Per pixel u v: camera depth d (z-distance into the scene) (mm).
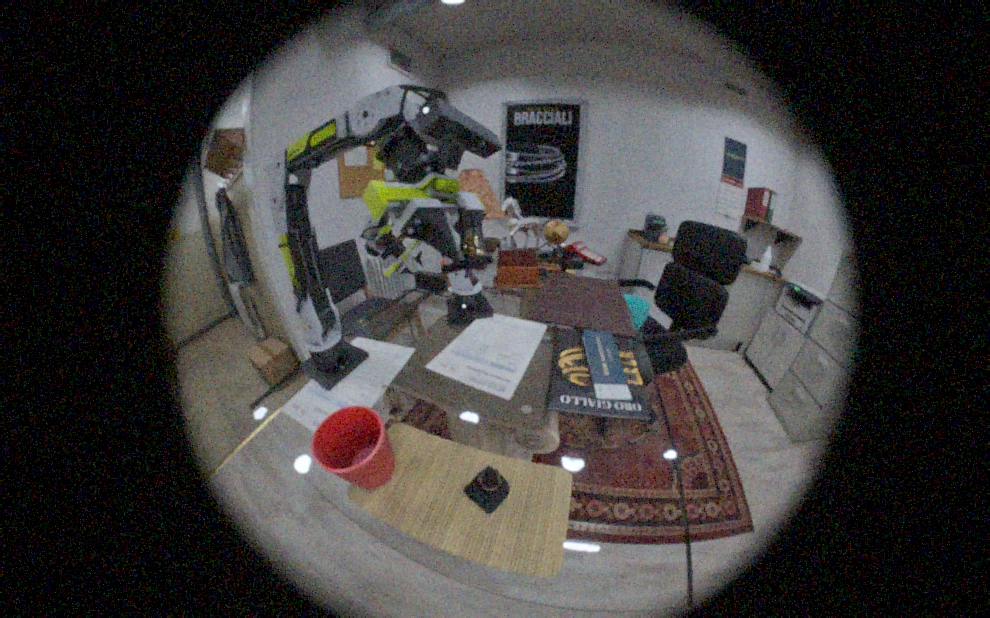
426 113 149
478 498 235
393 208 185
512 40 1275
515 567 161
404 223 199
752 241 1521
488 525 209
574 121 1641
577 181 1904
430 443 315
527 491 254
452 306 718
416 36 1074
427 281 848
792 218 1153
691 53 849
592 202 1975
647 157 1602
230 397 882
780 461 606
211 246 1397
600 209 1982
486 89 1671
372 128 194
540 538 194
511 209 1207
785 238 1227
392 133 198
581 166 1825
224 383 961
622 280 1224
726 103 1008
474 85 1668
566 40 1205
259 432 773
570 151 1796
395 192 184
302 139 192
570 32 1078
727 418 1016
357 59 811
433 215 203
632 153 1633
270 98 475
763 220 1201
